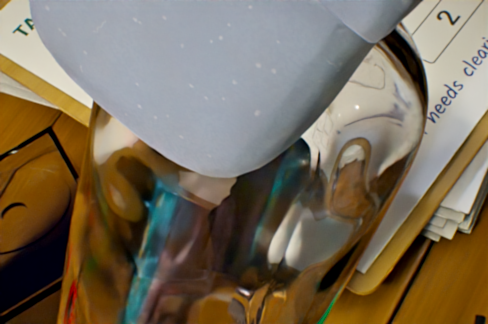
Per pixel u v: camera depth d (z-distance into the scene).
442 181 0.414
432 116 0.433
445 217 0.409
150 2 0.071
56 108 0.511
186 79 0.074
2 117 0.516
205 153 0.079
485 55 0.447
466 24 0.460
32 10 0.080
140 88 0.078
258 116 0.073
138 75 0.077
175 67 0.074
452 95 0.438
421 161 0.421
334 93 0.072
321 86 0.069
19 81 0.510
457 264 0.405
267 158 0.077
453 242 0.411
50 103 0.498
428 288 0.401
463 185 0.414
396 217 0.407
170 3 0.070
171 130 0.079
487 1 0.466
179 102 0.076
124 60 0.077
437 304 0.396
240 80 0.071
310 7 0.064
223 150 0.077
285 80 0.069
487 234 0.409
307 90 0.070
